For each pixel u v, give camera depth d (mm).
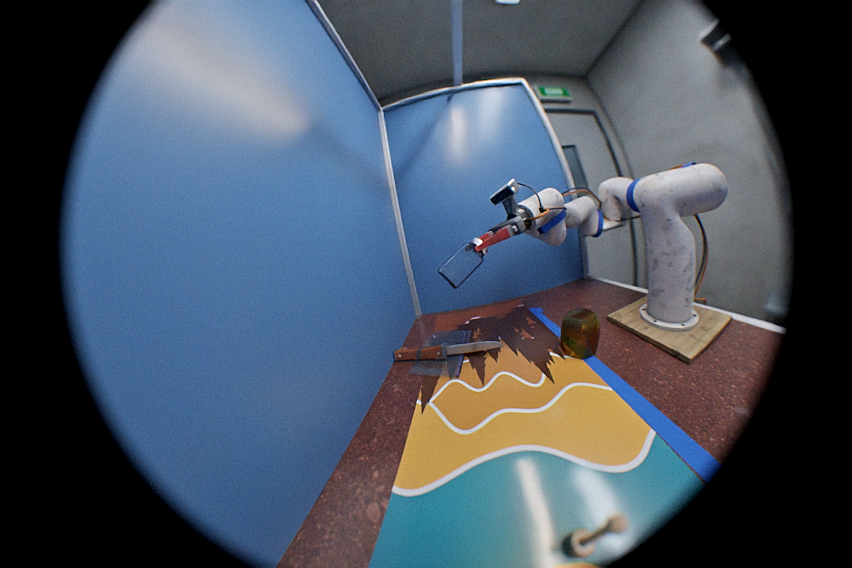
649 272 171
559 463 63
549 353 242
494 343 303
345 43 569
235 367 69
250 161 115
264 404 75
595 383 134
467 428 148
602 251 909
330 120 273
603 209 382
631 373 109
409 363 334
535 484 53
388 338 359
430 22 536
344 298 251
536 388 179
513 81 514
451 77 1027
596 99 831
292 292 157
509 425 135
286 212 167
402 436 149
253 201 121
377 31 547
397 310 456
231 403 51
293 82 160
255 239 122
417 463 106
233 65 63
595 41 437
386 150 623
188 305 50
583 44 506
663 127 391
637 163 720
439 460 108
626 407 75
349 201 326
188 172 54
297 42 142
